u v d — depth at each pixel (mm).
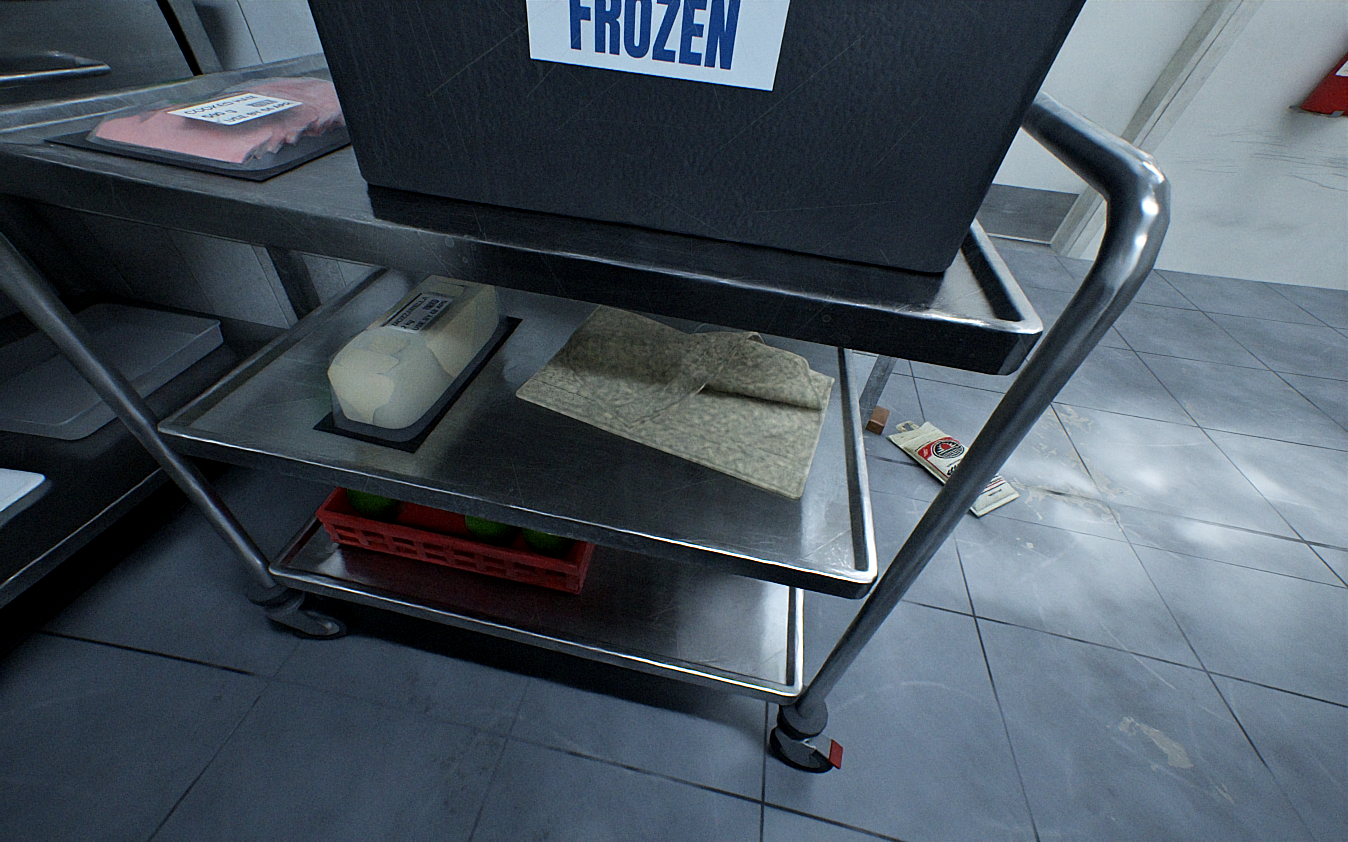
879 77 327
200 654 917
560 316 846
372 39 364
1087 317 313
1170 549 1261
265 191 412
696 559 549
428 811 782
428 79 373
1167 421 1624
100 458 929
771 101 345
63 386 1044
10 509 848
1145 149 2180
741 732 892
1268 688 1039
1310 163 2145
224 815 768
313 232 379
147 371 1027
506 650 959
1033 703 970
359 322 790
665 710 907
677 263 381
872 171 361
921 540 467
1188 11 2009
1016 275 2308
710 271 350
